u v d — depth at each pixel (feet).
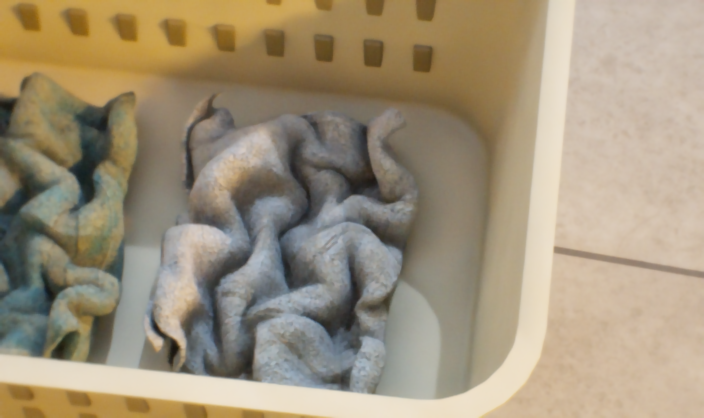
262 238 4.957
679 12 5.546
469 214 5.244
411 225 5.101
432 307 5.129
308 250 4.961
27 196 5.117
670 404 5.055
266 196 5.059
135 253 5.167
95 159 5.188
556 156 4.411
